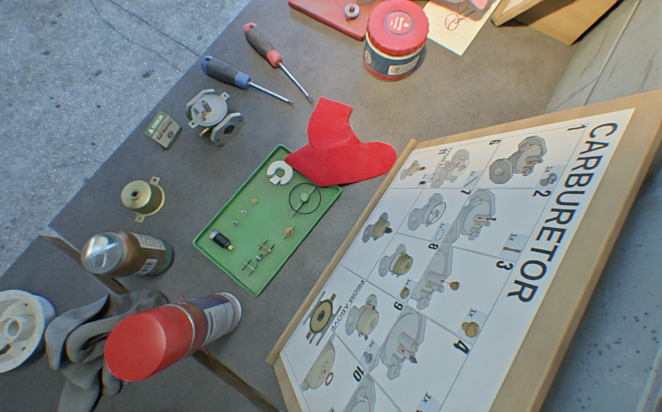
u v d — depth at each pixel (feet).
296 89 1.865
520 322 0.695
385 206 1.547
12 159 4.864
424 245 1.123
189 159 1.758
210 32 5.431
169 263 1.577
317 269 1.604
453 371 0.746
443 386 0.742
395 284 1.114
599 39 1.647
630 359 0.536
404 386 0.826
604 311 0.639
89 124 5.005
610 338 0.592
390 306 1.063
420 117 1.815
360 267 1.373
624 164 0.736
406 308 0.998
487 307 0.780
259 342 1.519
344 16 1.979
